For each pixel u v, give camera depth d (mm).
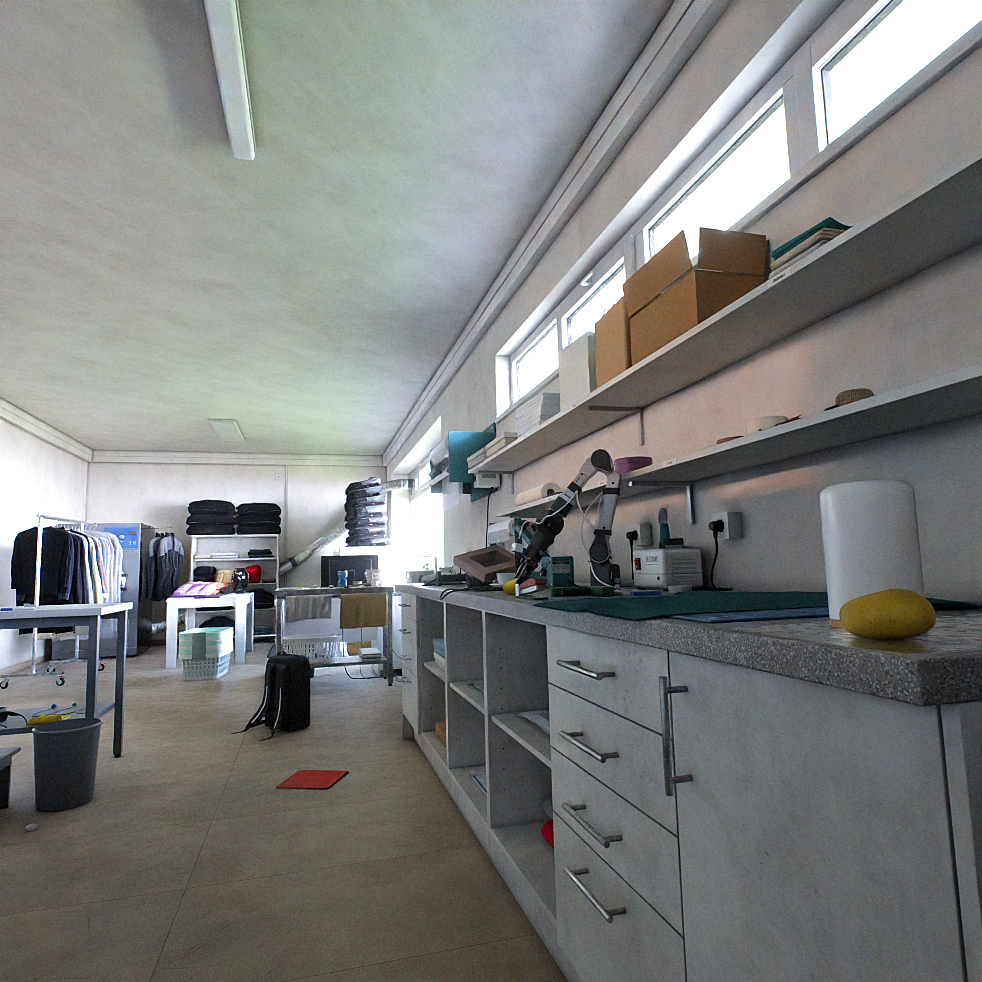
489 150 2880
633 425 2532
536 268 3621
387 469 10429
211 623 9071
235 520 9450
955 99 1274
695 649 879
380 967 1644
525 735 1849
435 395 6298
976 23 1314
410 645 3592
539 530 2021
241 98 2421
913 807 607
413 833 2471
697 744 943
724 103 2036
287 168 2969
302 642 5485
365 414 7705
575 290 3343
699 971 936
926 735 594
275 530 9412
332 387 6534
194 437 8736
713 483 2030
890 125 1416
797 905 750
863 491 811
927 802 593
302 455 10170
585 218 2980
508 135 2783
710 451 1609
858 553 810
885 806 636
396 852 2309
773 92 1920
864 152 1482
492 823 2085
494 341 4436
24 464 7309
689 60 2168
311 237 3589
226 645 6428
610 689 1215
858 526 812
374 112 2621
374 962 1666
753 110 2006
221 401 6950
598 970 1261
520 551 1990
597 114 2668
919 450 1346
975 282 1234
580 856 1346
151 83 2435
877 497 805
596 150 2727
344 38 2253
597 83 2496
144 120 2631
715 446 1589
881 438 1435
